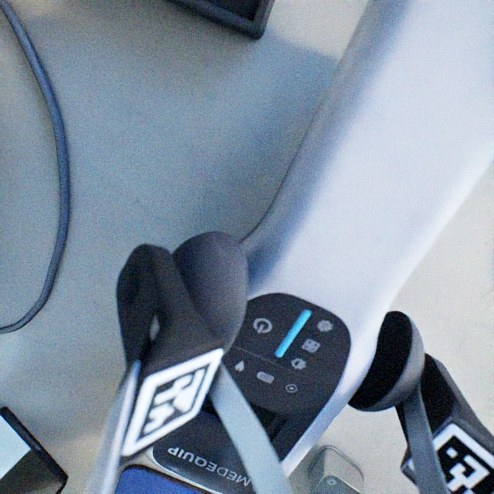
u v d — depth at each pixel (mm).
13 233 167
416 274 144
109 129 140
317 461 193
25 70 136
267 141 132
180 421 65
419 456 85
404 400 110
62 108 139
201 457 126
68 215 157
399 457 187
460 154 71
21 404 218
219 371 68
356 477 185
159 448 128
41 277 175
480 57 65
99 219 157
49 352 196
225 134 134
